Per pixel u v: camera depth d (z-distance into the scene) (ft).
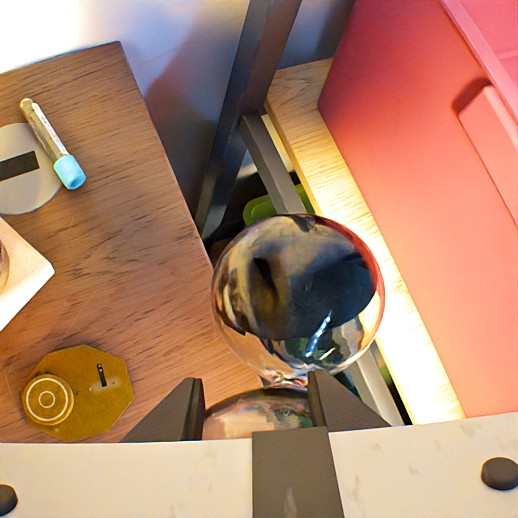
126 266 1.296
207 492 0.263
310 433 0.299
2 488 0.258
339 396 0.463
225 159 2.118
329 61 1.894
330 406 0.447
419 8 1.134
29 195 1.294
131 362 1.232
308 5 1.710
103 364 1.206
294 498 0.252
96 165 1.357
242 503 0.254
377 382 1.634
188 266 1.325
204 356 1.268
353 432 0.300
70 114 1.385
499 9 1.712
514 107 0.967
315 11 1.757
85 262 1.280
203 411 0.511
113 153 1.375
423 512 0.238
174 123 2.091
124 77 1.447
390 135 1.449
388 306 1.657
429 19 1.119
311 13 1.760
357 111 1.564
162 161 1.393
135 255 1.308
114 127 1.397
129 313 1.265
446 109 1.189
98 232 1.307
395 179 1.508
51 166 1.326
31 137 1.338
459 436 0.287
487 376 1.401
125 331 1.250
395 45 1.271
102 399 1.184
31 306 1.225
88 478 0.274
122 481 0.272
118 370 1.207
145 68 1.685
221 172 2.222
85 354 1.206
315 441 0.292
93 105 1.405
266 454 0.284
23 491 0.264
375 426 0.410
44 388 1.146
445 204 1.328
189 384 0.506
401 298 1.673
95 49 1.457
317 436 0.296
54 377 1.156
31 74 1.399
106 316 1.252
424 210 1.427
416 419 1.577
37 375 1.176
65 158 1.283
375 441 0.291
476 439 0.282
